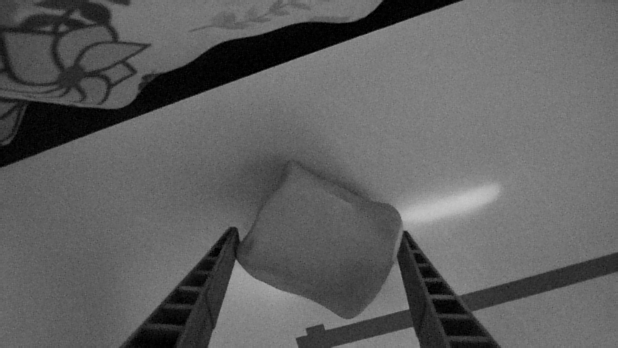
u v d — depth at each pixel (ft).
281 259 0.543
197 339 0.412
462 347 0.368
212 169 0.775
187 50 0.702
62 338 0.846
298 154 0.756
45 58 0.506
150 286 0.813
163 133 0.776
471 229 0.740
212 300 0.459
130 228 0.804
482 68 0.708
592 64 0.690
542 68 0.698
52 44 0.495
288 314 0.791
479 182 0.729
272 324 0.796
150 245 0.803
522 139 0.714
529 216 0.727
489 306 0.751
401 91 0.726
